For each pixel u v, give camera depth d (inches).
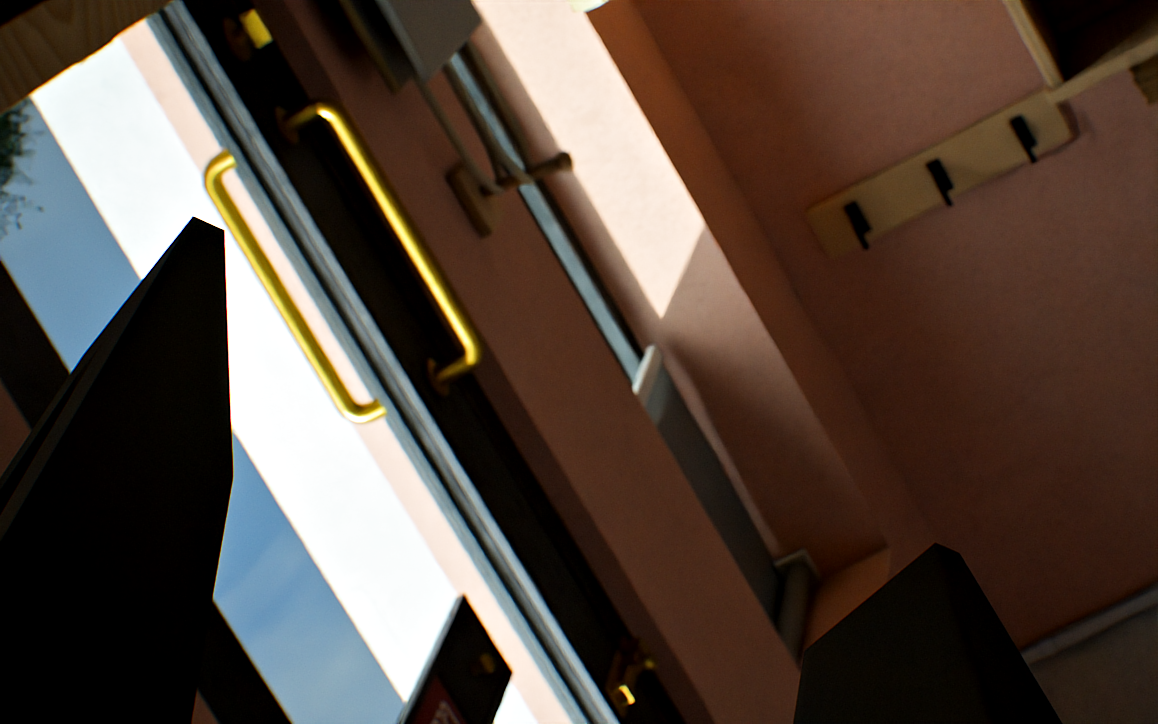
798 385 162.85
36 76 53.83
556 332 123.32
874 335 175.30
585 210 161.07
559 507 115.44
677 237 160.92
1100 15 167.60
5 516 3.69
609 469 120.82
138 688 3.40
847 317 175.16
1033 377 174.93
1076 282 172.86
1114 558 177.78
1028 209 171.87
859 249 173.81
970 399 175.80
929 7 168.97
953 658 4.80
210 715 75.61
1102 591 178.52
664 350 162.96
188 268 4.19
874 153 171.96
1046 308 173.55
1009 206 171.95
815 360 170.49
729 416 163.68
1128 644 177.47
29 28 53.97
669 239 161.00
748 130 172.43
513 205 126.59
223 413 3.96
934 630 4.88
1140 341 173.48
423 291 113.17
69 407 3.96
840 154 172.22
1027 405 175.50
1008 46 169.10
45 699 3.28
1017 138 169.87
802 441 163.62
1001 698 4.70
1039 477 176.78
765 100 171.77
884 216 172.21
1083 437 175.69
